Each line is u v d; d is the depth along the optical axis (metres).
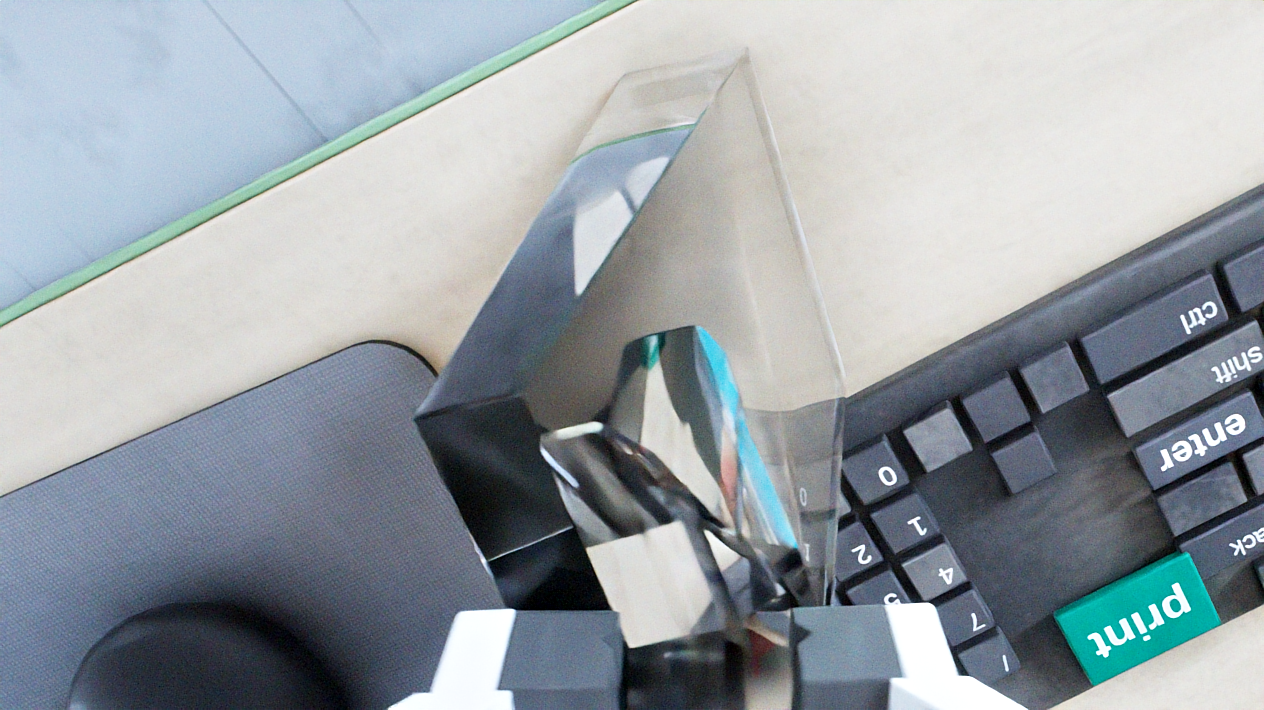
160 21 0.332
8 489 0.337
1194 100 0.339
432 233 0.323
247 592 0.358
